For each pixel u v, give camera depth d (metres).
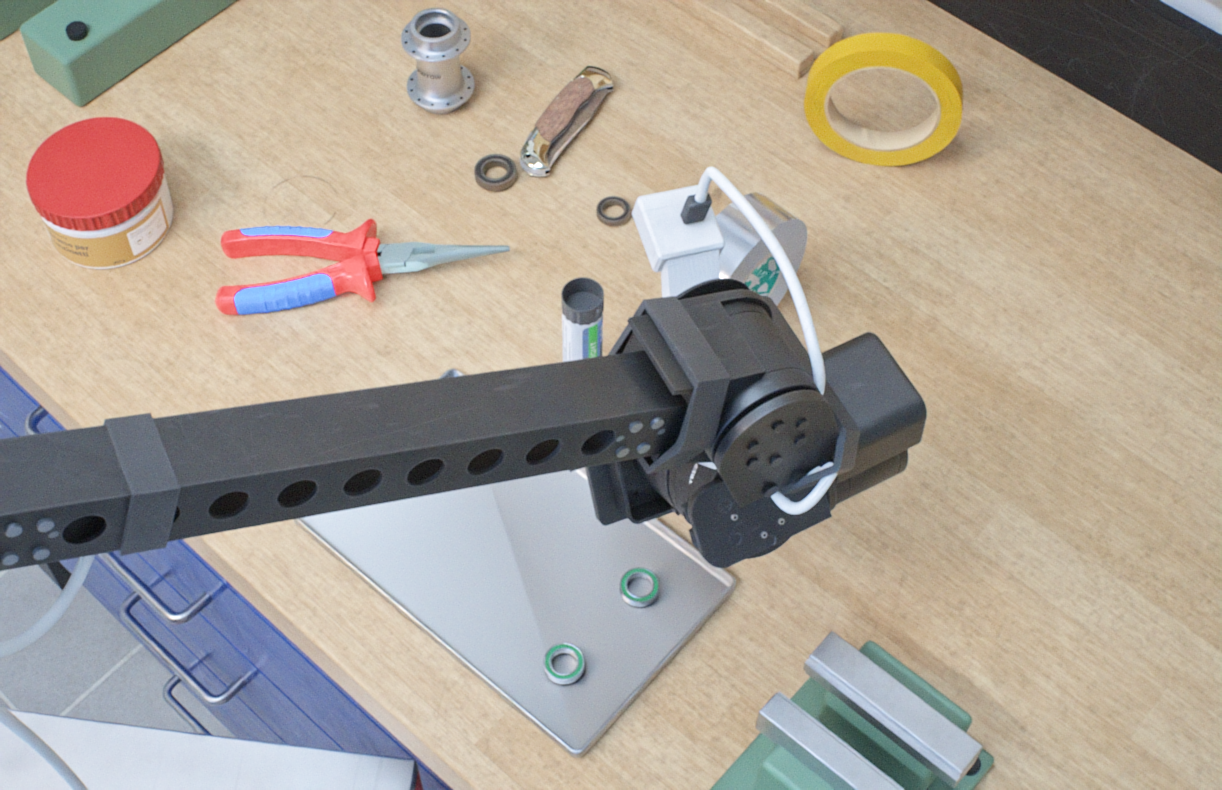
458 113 1.167
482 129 1.158
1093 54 1.153
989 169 1.138
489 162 1.129
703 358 0.674
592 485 0.853
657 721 0.900
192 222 1.108
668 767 0.884
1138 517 0.975
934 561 0.958
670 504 0.858
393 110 1.169
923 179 1.132
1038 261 1.090
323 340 1.050
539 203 1.118
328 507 0.607
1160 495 0.984
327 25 1.221
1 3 1.190
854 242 1.099
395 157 1.142
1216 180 1.135
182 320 1.059
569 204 1.117
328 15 1.227
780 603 0.942
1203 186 1.131
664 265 0.782
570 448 0.656
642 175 1.133
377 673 0.916
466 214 1.112
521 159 1.126
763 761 0.827
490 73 1.190
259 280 1.078
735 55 1.202
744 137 1.154
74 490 0.537
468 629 0.930
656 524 0.965
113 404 1.021
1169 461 0.998
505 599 0.941
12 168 1.137
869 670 0.836
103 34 1.146
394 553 0.958
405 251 1.067
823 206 1.117
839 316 1.063
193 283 1.077
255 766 1.032
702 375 0.666
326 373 1.035
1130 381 1.034
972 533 0.969
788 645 0.927
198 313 1.063
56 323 1.058
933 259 1.091
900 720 0.820
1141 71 1.131
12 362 1.047
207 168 1.136
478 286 1.076
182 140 1.152
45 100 1.176
